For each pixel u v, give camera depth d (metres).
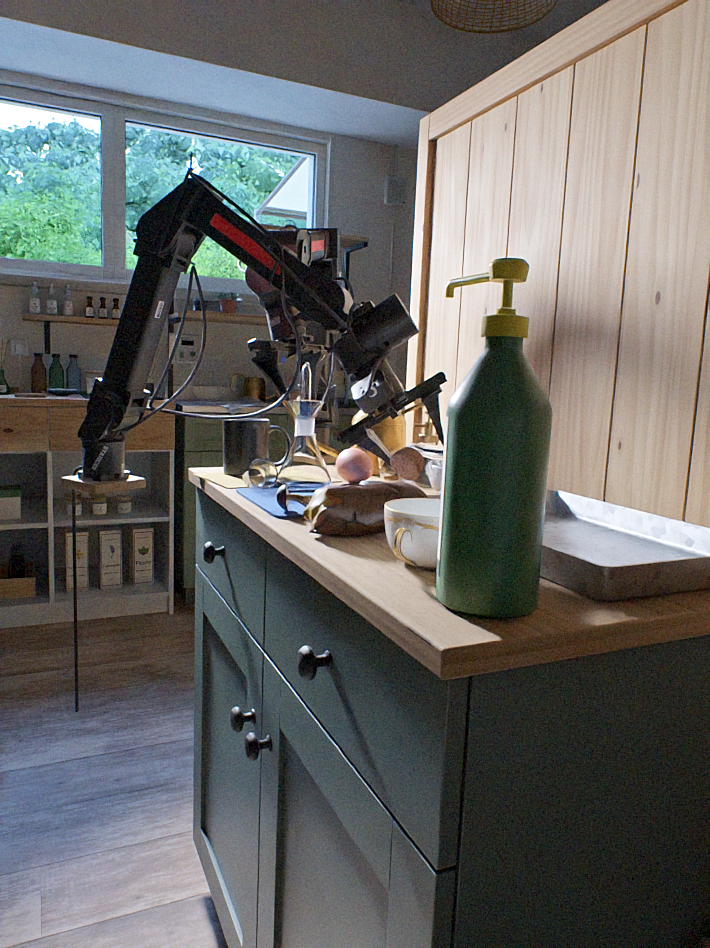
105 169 3.056
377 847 0.606
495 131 1.171
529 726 0.529
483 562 0.531
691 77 0.820
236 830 1.090
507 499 0.522
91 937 1.244
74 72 2.809
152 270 0.958
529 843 0.547
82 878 1.386
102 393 0.991
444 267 1.326
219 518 1.119
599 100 0.954
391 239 3.607
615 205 0.932
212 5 2.650
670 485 0.859
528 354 1.103
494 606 0.533
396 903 0.574
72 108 2.970
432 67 3.060
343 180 3.468
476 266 1.229
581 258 0.992
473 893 0.530
